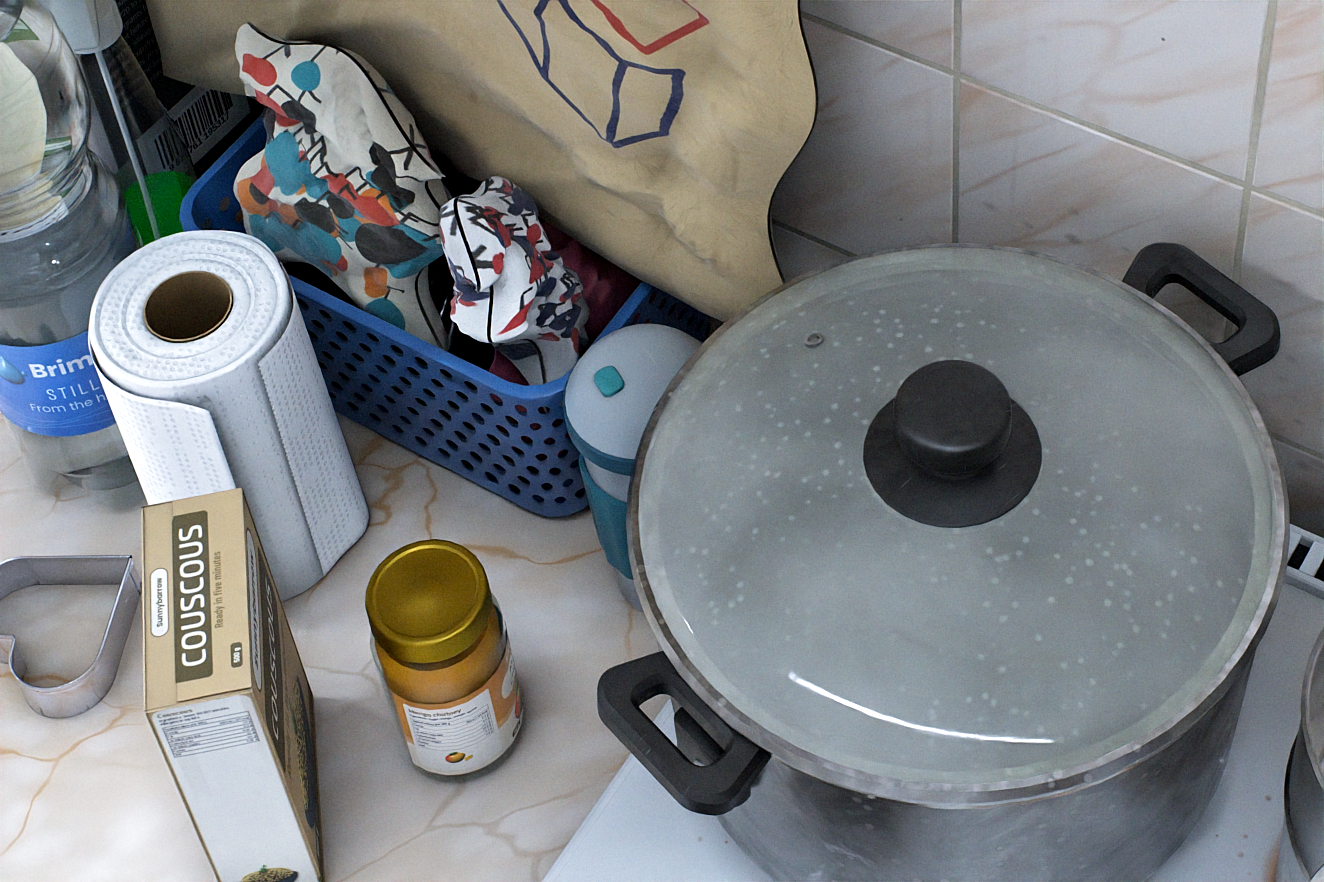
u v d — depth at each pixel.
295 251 1.239
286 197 1.215
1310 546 1.193
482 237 1.163
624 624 1.249
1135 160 1.128
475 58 1.174
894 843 0.994
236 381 1.153
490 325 1.224
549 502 1.276
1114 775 0.961
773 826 1.036
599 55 1.121
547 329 1.198
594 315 1.263
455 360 1.202
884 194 1.250
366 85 1.181
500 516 1.299
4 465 1.348
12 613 1.285
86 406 1.254
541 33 1.136
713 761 0.976
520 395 1.185
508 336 1.176
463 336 1.286
